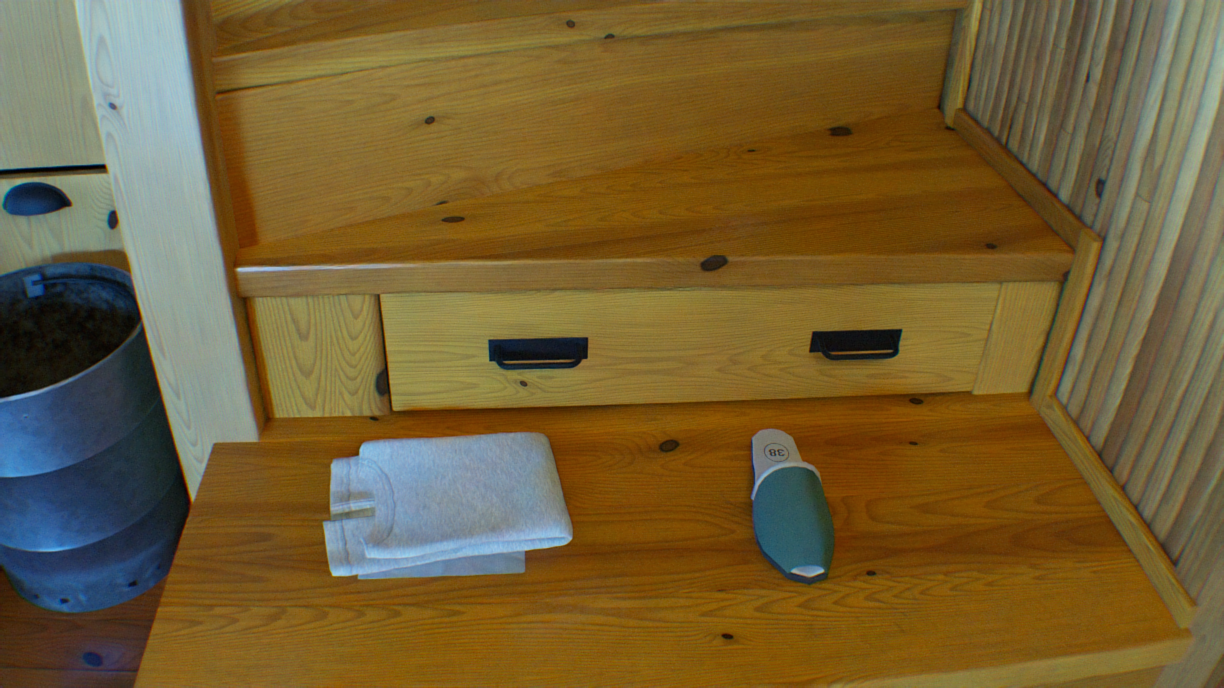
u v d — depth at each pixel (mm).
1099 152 1136
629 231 1183
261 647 925
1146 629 961
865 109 1514
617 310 1187
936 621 977
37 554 1151
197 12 954
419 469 1123
